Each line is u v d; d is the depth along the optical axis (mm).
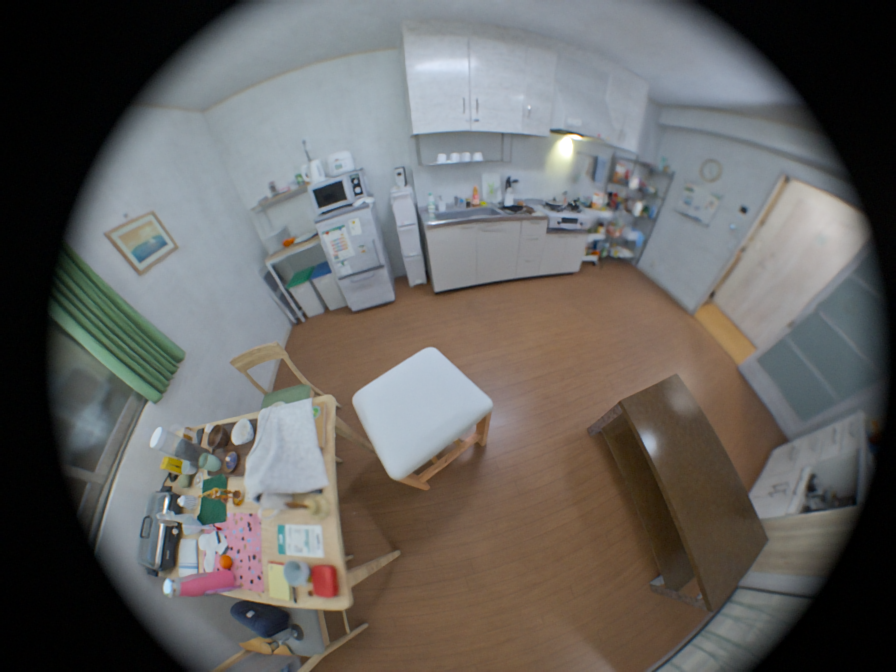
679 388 967
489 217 1655
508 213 1727
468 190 1849
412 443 695
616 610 586
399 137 1345
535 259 2139
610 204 2081
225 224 1025
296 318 2128
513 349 1765
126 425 313
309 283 1878
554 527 961
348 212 1345
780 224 926
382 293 2039
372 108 1066
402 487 1143
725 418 1179
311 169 1069
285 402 1007
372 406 778
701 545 455
